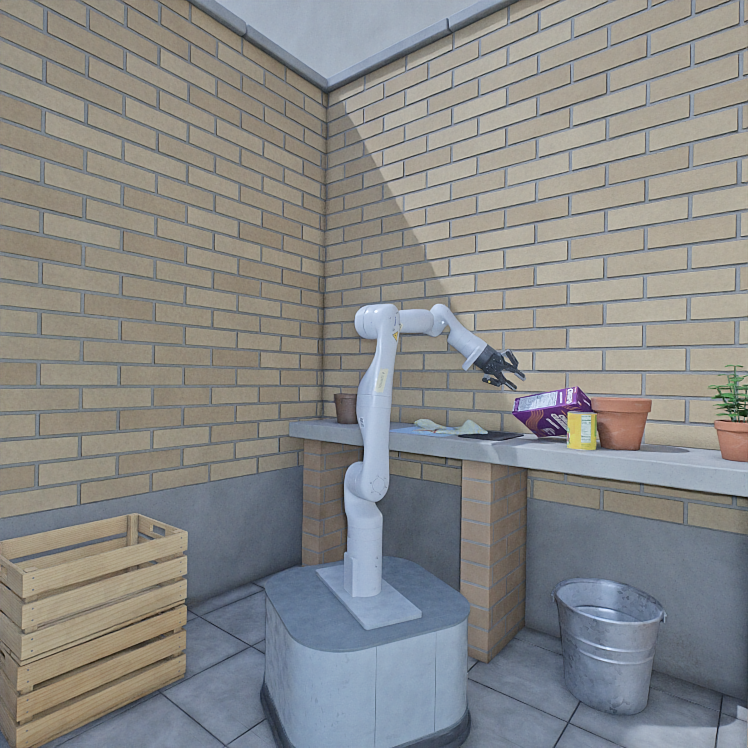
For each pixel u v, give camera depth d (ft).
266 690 4.110
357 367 7.303
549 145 5.551
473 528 4.996
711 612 4.548
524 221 5.722
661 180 4.854
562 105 5.465
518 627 5.492
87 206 5.052
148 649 4.295
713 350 4.571
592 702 4.248
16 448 4.595
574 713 4.199
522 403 5.004
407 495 6.702
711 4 4.613
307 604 3.972
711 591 4.550
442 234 6.415
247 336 6.638
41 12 4.714
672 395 4.772
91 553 4.810
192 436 6.014
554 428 4.995
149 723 3.974
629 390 5.008
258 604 6.072
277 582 4.384
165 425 5.740
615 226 5.107
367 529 4.058
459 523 6.199
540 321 5.589
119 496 5.335
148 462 5.588
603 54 5.205
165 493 5.747
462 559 5.069
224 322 6.351
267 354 6.908
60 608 3.744
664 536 4.793
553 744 3.820
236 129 6.465
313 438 6.275
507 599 5.243
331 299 7.652
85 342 5.057
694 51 4.702
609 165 5.153
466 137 6.212
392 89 6.958
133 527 5.058
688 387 4.689
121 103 5.307
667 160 4.823
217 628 5.481
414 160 6.705
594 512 5.198
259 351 6.811
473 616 4.983
